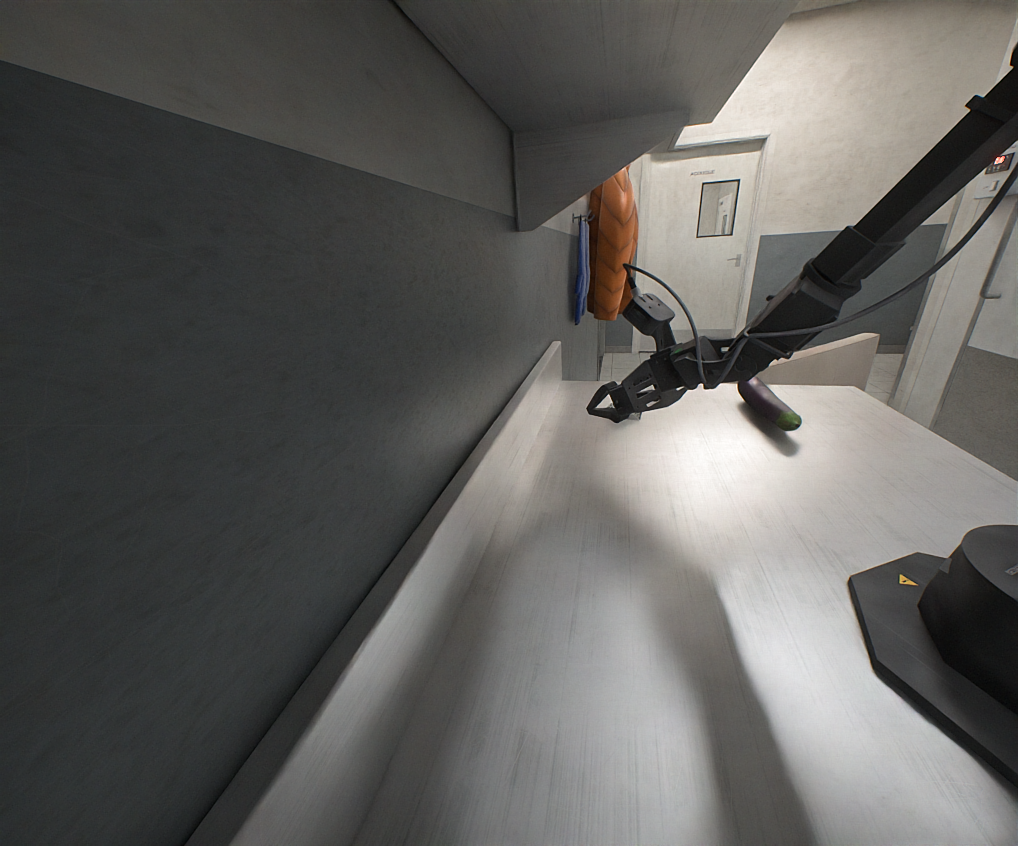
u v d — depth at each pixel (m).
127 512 0.123
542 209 0.548
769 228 3.818
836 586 0.340
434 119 0.311
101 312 0.115
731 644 0.297
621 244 1.539
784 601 0.329
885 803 0.209
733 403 0.741
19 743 0.102
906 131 3.323
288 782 0.160
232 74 0.150
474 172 0.399
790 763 0.227
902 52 3.150
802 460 0.537
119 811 0.124
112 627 0.120
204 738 0.149
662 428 0.657
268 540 0.174
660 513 0.447
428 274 0.310
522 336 0.627
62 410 0.107
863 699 0.256
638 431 0.651
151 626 0.130
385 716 0.230
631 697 0.266
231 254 0.152
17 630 0.101
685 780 0.223
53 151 0.104
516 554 0.399
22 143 0.098
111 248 0.116
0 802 0.099
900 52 3.152
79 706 0.113
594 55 0.326
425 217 0.302
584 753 0.238
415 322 0.293
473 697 0.272
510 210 0.533
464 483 0.352
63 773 0.110
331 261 0.205
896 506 0.435
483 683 0.280
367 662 0.211
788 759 0.229
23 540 0.101
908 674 0.261
